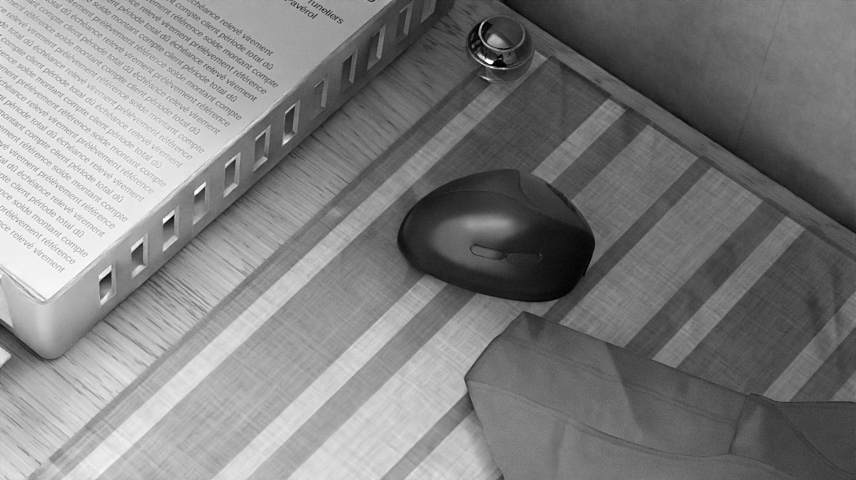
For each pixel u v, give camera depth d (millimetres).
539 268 1124
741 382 1121
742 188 1189
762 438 1077
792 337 1136
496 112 1220
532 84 1231
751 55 1171
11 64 1232
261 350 1136
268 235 1177
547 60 1240
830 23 1109
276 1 1256
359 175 1197
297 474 1095
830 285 1154
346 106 1225
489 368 1125
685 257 1165
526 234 1107
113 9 1254
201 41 1240
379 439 1105
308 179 1197
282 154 1196
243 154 1151
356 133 1214
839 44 1115
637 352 1132
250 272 1164
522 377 1122
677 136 1211
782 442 1079
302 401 1118
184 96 1218
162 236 1136
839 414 1106
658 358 1130
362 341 1138
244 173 1170
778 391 1118
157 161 1193
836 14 1102
